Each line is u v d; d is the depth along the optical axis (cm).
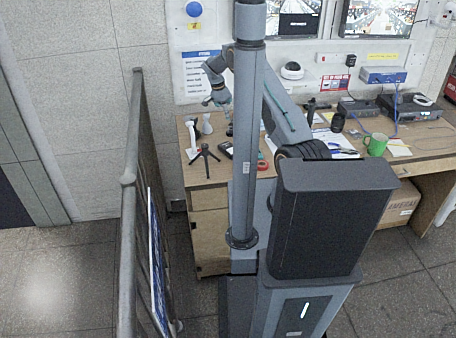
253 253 83.6
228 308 141.9
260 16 47.9
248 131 61.7
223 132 158.3
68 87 151.8
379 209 59.5
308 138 84.4
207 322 160.8
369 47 164.6
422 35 164.3
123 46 144.3
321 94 181.8
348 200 57.4
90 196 200.9
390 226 208.5
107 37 140.0
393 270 183.3
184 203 218.5
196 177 132.5
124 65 150.4
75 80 150.2
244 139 63.0
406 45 167.1
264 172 134.9
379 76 167.4
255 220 92.5
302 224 61.5
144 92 156.0
